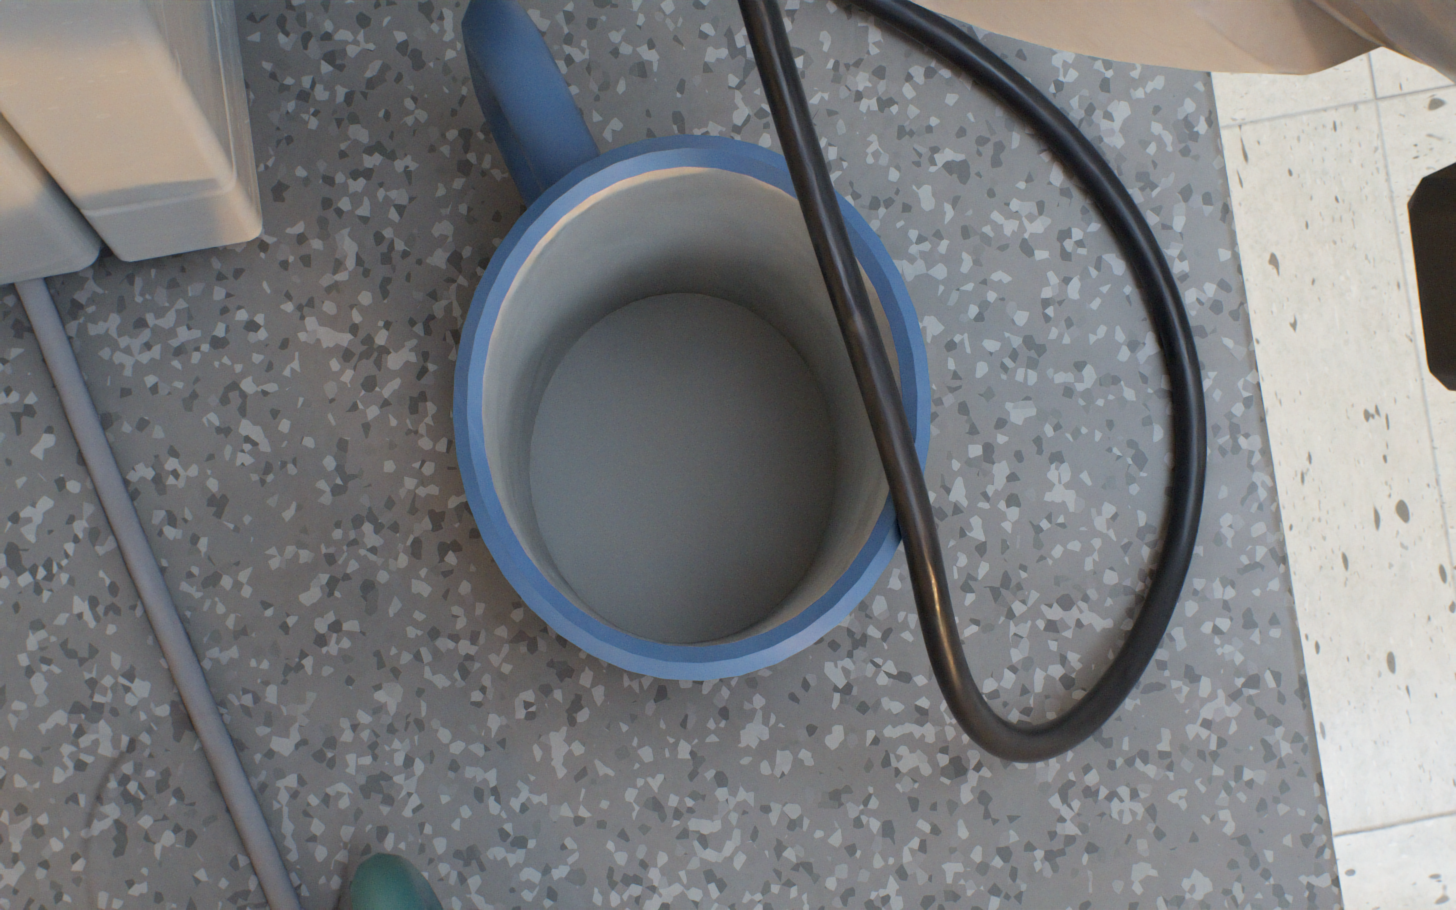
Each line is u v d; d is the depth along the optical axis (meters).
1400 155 1.588
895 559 0.641
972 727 0.577
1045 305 0.648
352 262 0.642
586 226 0.569
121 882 0.628
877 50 0.651
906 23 0.645
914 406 0.552
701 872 0.633
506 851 0.632
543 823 0.633
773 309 0.627
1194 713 0.641
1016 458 0.644
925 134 0.650
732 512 0.633
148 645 0.633
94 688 0.631
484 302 0.550
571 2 0.649
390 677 0.634
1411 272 1.582
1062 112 0.647
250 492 0.637
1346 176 1.586
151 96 0.508
